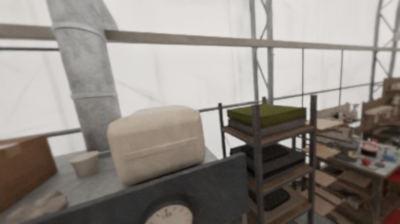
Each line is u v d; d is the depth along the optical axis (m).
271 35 1.394
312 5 2.051
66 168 0.630
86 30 0.642
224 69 1.593
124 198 0.249
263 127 0.820
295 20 1.945
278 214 0.966
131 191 0.253
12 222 0.299
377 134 2.161
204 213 0.321
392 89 2.453
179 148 0.453
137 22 1.204
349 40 2.541
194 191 0.304
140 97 1.282
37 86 1.006
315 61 2.221
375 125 2.514
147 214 0.249
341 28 2.399
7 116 0.964
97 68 0.681
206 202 0.320
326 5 2.171
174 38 1.023
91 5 0.670
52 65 1.026
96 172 0.559
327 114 1.861
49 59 1.015
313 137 0.960
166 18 1.291
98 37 0.694
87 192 0.433
